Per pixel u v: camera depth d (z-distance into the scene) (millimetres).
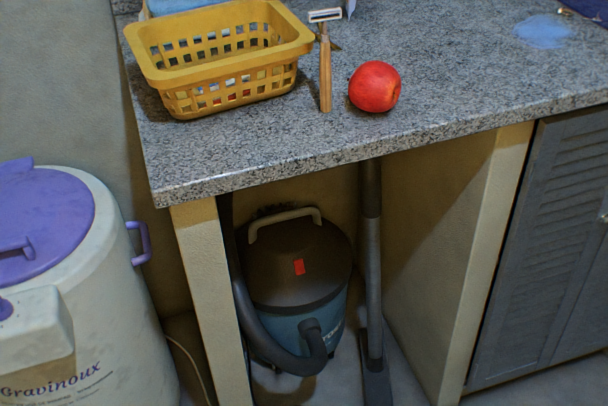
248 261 1267
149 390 1203
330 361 1492
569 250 1072
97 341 1015
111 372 1077
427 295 1245
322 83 756
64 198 1009
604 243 1086
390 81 736
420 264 1242
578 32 918
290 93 826
